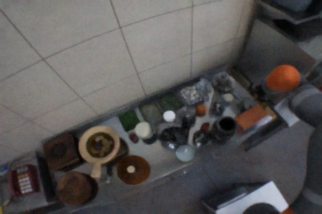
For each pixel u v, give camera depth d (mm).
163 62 875
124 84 887
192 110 1035
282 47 747
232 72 1253
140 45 718
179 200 1491
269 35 781
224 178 1561
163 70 930
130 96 998
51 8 428
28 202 808
